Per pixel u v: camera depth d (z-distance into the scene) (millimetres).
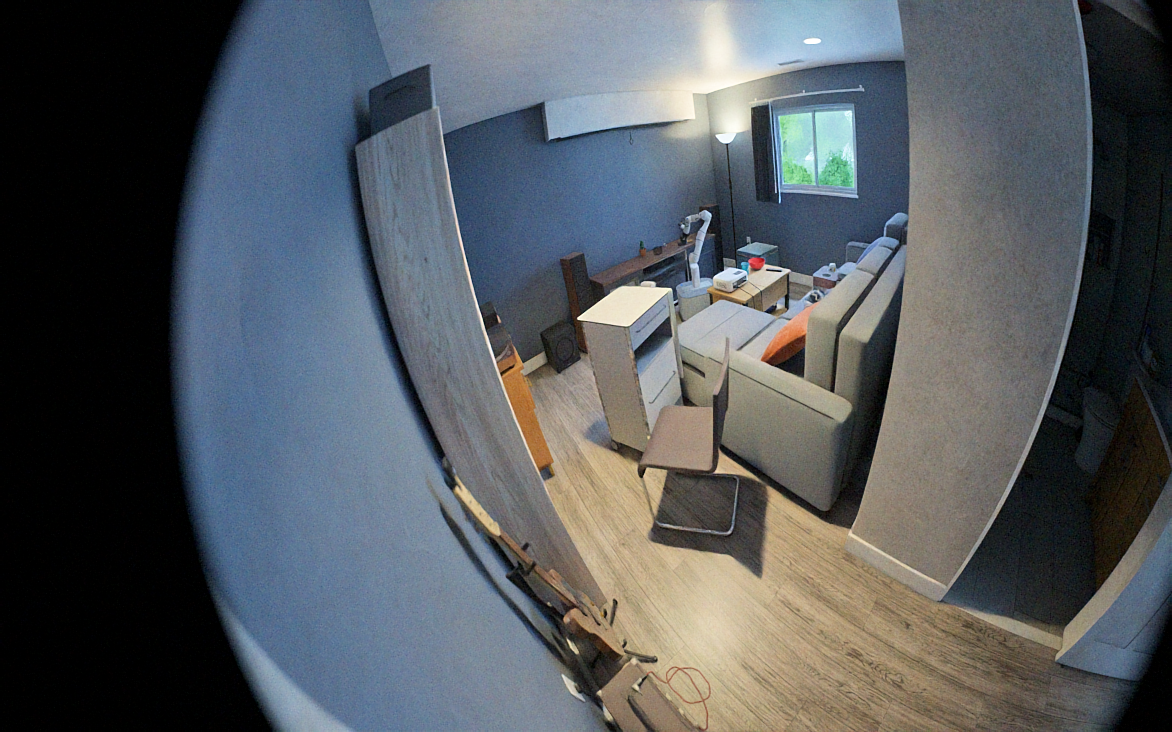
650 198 3979
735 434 1840
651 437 1596
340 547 136
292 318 140
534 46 1414
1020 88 347
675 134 4013
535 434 1853
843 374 1334
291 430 109
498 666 371
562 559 1075
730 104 3979
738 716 827
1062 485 912
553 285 3305
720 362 1755
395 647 147
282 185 106
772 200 3903
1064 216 350
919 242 744
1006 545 928
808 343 1451
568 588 954
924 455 903
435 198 578
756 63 2814
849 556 1300
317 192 212
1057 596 503
